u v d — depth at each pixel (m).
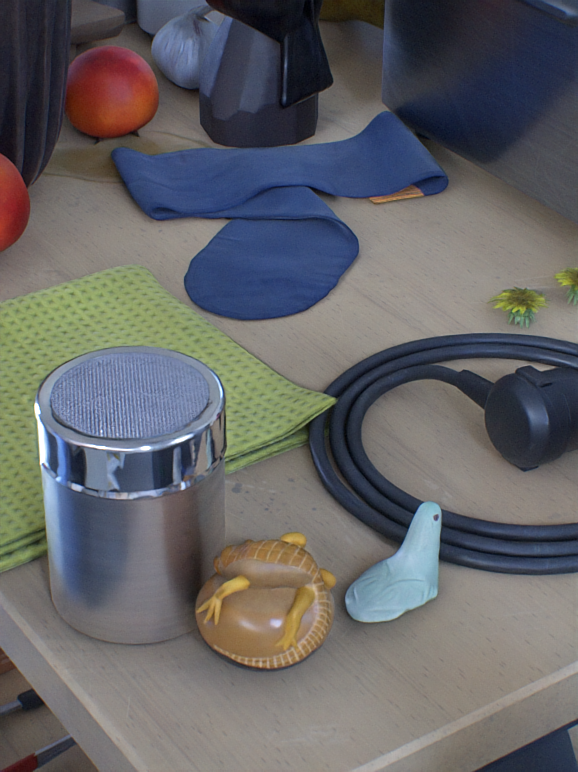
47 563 0.703
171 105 1.083
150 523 0.631
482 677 0.649
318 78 1.027
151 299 0.864
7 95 0.919
